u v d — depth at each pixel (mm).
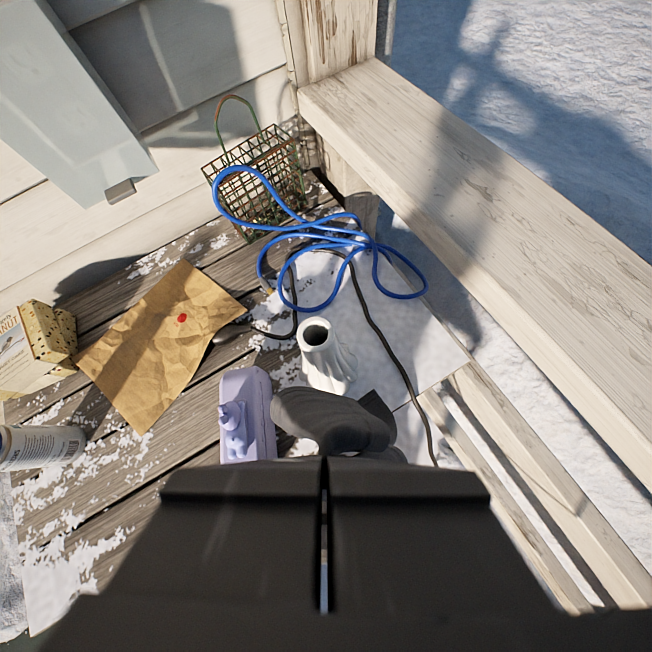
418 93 360
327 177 525
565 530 462
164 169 406
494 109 1143
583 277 245
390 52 447
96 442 390
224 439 287
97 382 408
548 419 676
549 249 258
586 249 254
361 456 197
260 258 451
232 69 348
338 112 362
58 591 318
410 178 308
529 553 684
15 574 478
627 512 589
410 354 376
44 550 336
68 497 356
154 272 474
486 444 858
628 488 577
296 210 485
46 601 315
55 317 421
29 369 366
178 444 366
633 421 200
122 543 330
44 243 399
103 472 363
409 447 1027
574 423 635
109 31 274
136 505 344
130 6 268
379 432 131
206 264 470
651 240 582
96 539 335
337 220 472
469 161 308
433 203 292
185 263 471
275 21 332
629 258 247
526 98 1178
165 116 351
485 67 1301
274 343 403
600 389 211
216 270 461
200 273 460
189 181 438
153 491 348
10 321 390
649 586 371
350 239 435
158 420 380
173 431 373
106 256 470
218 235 488
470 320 796
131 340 429
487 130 985
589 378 215
